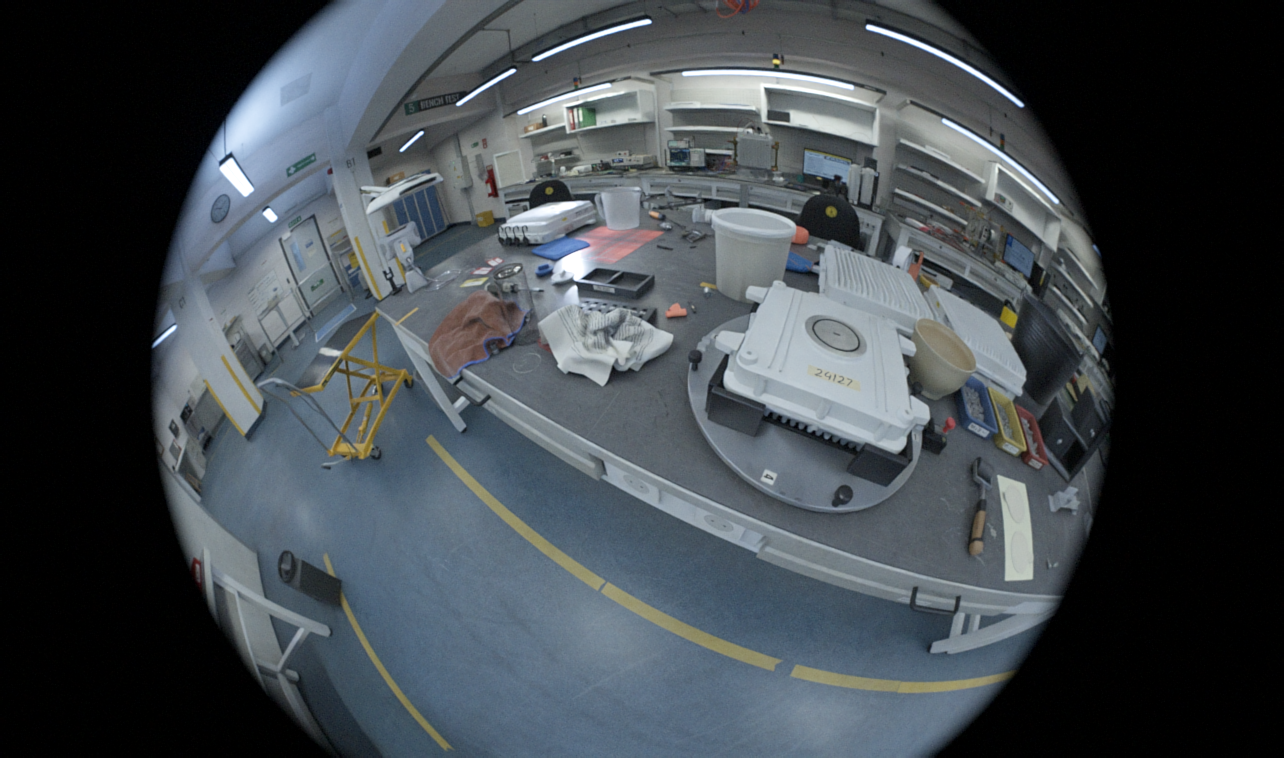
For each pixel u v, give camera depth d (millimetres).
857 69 1185
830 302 430
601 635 812
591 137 3344
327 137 1402
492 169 4643
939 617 498
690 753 420
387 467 1362
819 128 1955
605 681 676
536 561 1031
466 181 5001
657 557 1027
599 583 964
